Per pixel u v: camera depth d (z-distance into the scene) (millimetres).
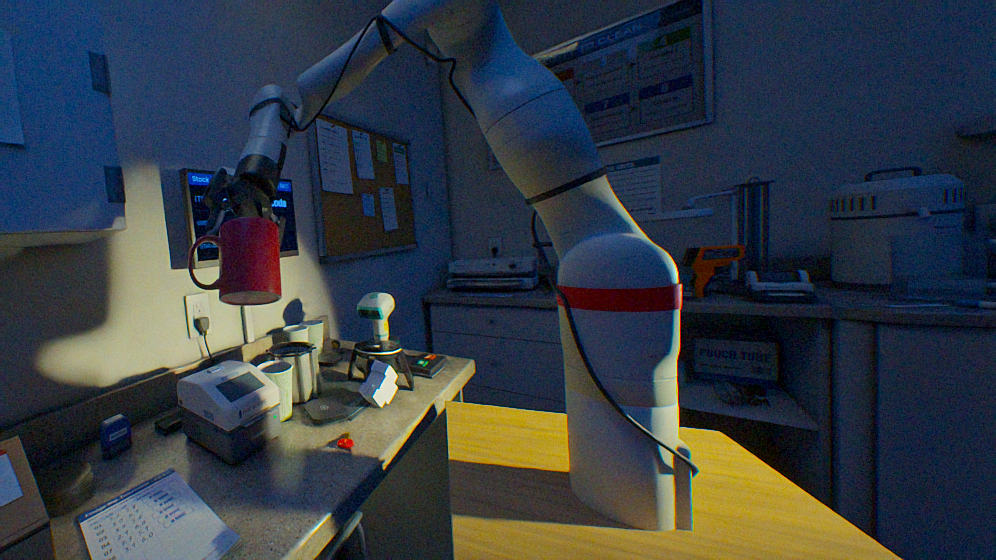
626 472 366
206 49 933
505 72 427
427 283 1981
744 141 1421
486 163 2104
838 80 1259
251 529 428
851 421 1010
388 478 1120
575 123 385
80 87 479
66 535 451
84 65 483
